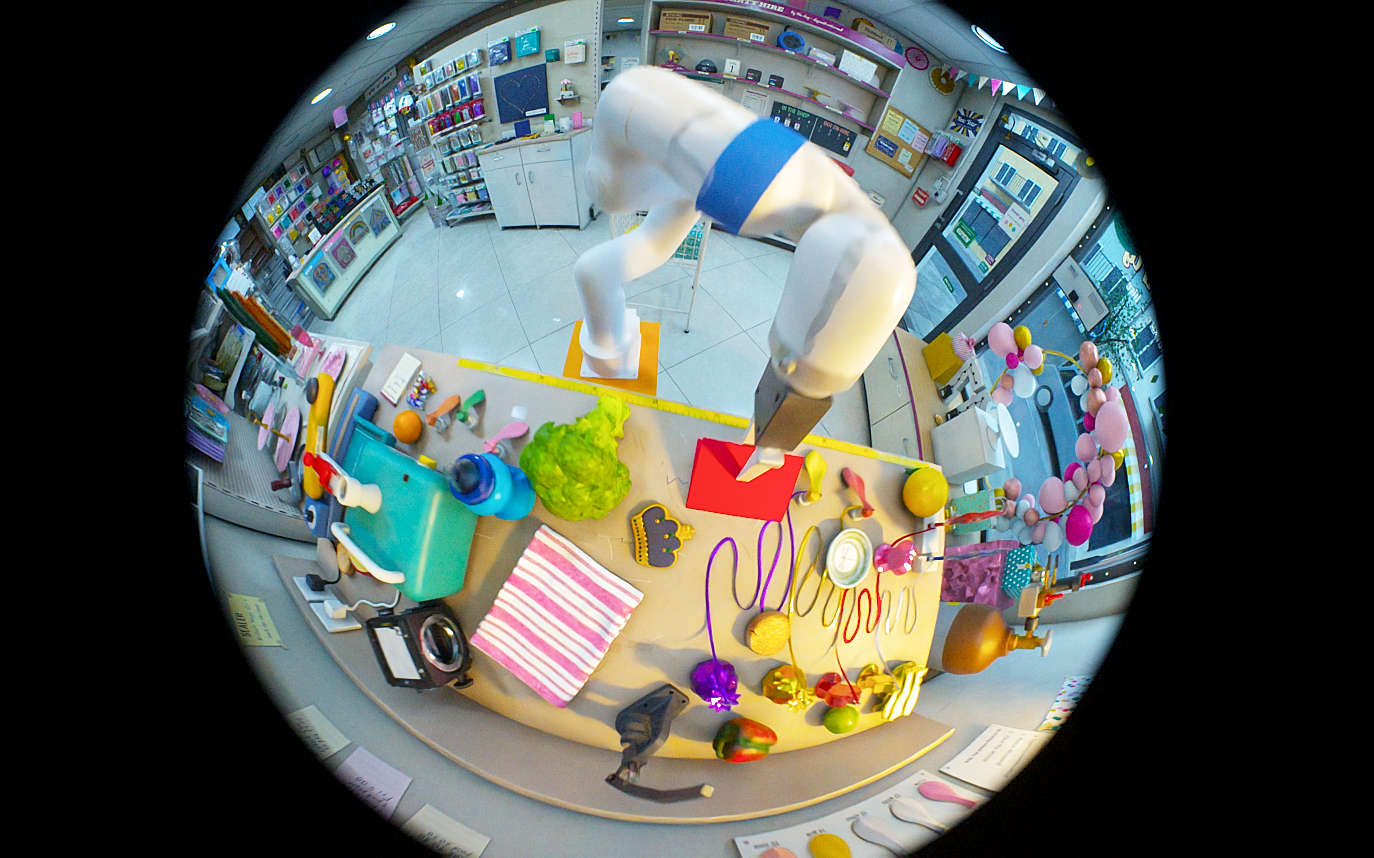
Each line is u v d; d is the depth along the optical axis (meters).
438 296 1.638
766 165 0.104
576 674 0.255
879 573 0.355
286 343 0.732
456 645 0.228
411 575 0.189
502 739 0.157
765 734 0.203
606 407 0.364
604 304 0.428
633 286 1.764
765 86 0.938
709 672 0.260
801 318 0.147
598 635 0.287
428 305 1.595
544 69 0.791
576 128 1.288
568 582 0.315
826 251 0.113
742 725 0.217
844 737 0.216
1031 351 0.512
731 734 0.216
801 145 0.104
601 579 0.314
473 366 0.434
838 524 0.389
